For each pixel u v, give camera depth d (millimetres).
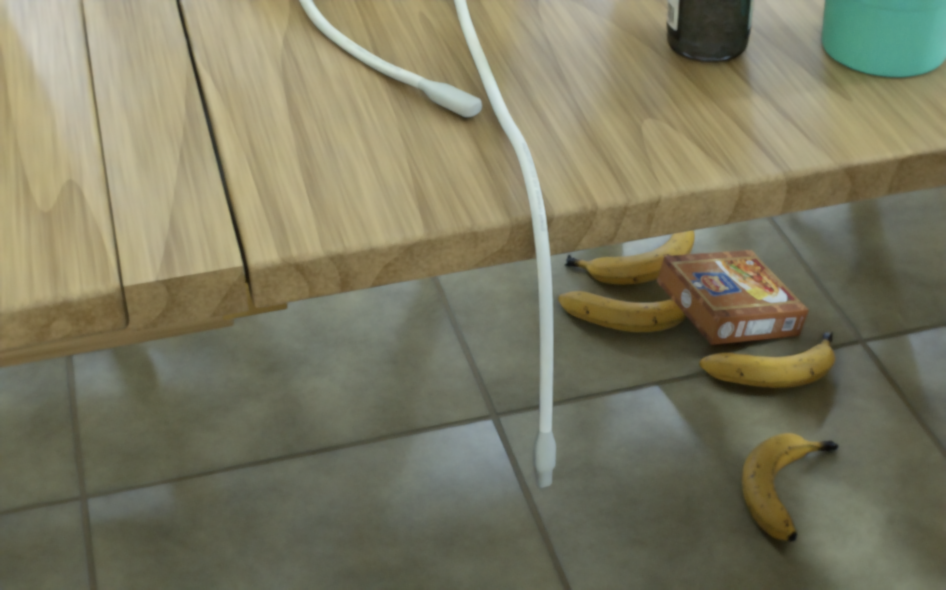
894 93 743
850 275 1877
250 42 789
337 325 1808
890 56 747
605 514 1557
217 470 1615
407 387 1717
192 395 1709
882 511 1554
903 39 740
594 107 733
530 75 759
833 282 1866
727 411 1680
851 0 741
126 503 1574
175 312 637
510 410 1686
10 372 1743
